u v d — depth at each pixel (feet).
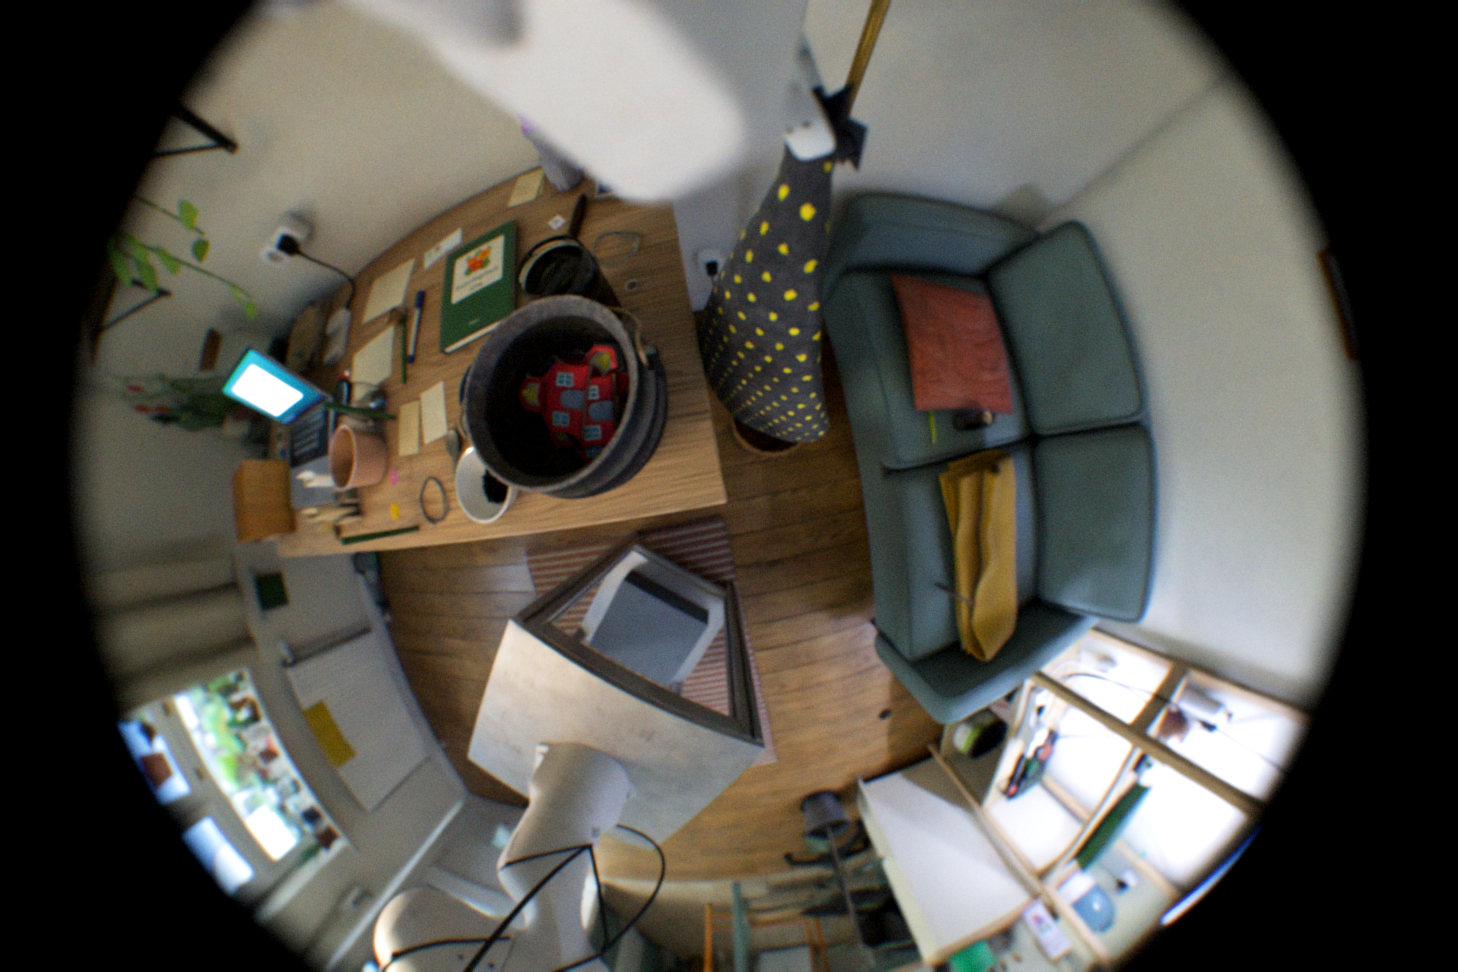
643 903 3.226
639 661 2.747
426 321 1.231
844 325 2.809
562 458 1.101
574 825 0.688
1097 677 1.277
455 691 3.522
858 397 2.891
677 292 1.226
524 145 1.088
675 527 3.615
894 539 2.428
